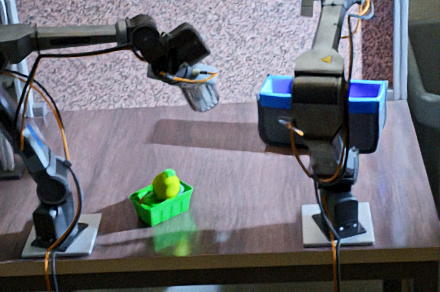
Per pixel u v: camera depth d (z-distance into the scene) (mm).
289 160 2127
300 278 1864
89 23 2314
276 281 1869
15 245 1909
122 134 2290
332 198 1814
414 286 1863
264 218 1930
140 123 2334
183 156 2176
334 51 1597
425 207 1926
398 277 1854
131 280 1880
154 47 1748
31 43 1711
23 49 1701
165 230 1917
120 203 2018
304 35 2308
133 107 2414
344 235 1834
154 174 2114
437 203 2715
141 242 1886
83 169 2156
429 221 1882
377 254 1820
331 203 1813
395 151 2130
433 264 1838
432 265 1839
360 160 2106
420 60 3037
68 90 2398
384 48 2317
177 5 2285
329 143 1604
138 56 1753
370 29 2295
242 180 2066
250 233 1887
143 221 1952
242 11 2286
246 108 2365
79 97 2406
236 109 2364
